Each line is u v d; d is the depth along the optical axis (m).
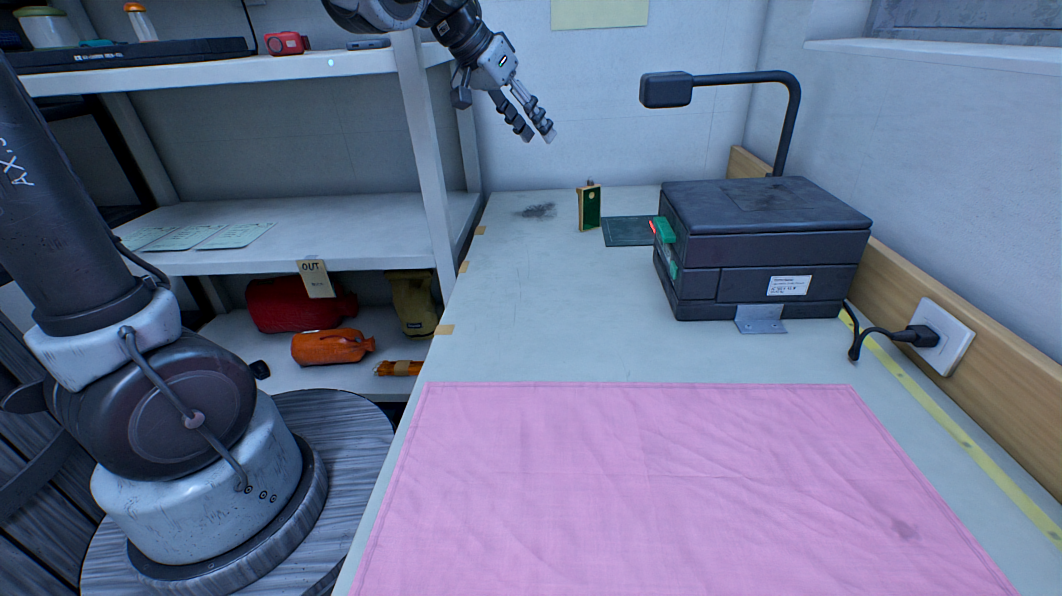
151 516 0.399
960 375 0.462
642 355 0.569
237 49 0.878
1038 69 0.408
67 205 0.325
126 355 0.359
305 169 1.188
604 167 1.138
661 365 0.550
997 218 0.450
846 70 0.682
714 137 1.083
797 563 0.345
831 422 0.458
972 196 0.477
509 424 0.484
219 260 0.885
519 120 0.764
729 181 0.682
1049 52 0.445
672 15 0.955
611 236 0.878
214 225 1.057
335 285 1.260
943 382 0.484
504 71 0.645
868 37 0.772
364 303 1.414
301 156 1.170
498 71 0.639
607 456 0.440
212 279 1.353
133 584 0.471
